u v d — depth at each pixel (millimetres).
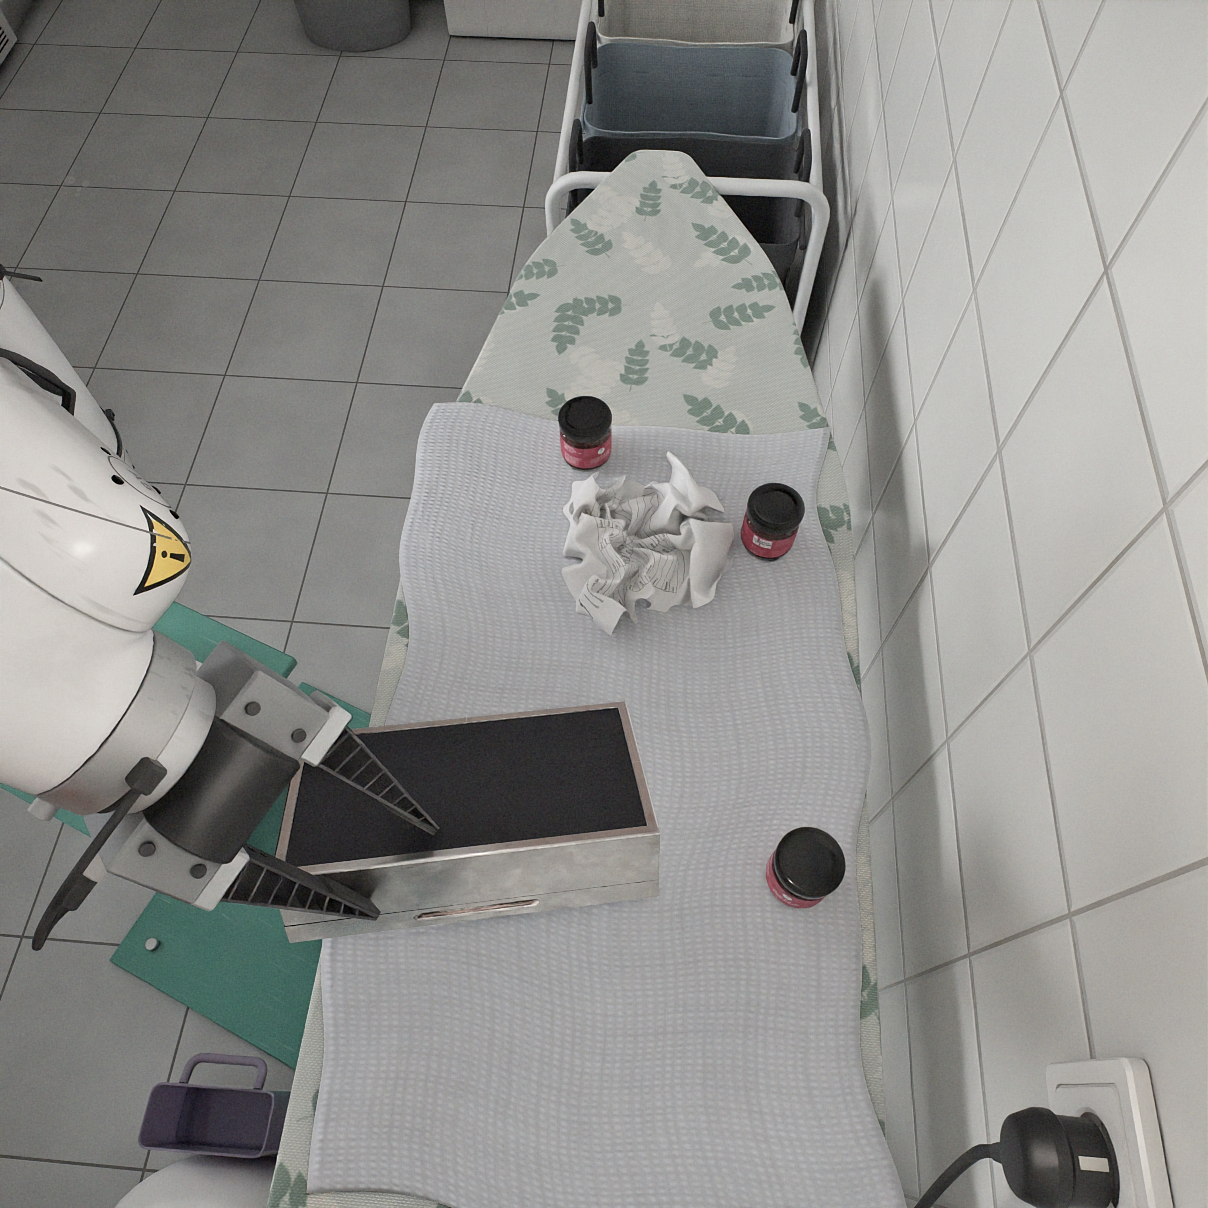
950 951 634
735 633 729
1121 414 449
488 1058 587
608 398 845
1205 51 398
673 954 616
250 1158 1230
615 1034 593
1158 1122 380
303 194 2315
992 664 593
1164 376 413
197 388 2015
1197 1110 355
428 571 758
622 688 708
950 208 747
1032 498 548
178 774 364
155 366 2047
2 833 1553
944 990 641
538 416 836
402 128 2436
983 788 594
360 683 1677
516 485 799
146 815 364
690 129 1516
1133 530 431
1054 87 555
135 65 2579
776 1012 598
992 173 654
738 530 775
